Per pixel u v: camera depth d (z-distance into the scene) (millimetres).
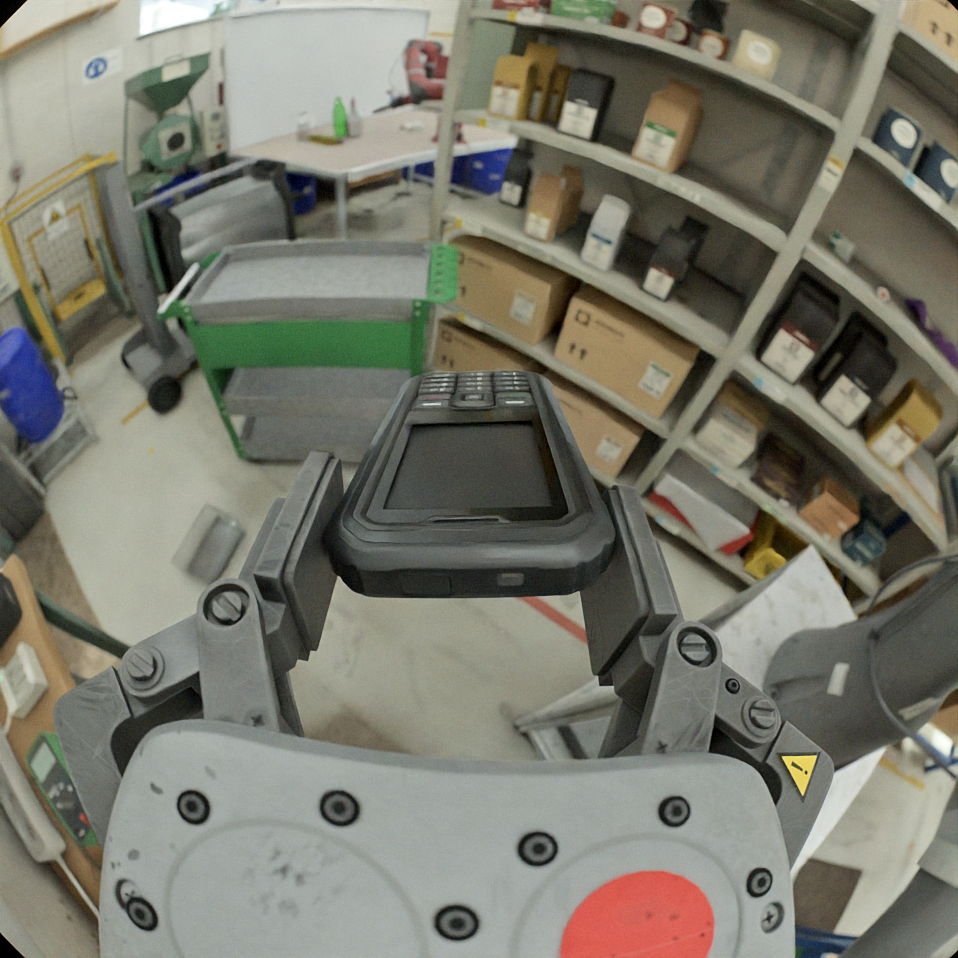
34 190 1151
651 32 553
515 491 103
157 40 1095
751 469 1277
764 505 1220
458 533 86
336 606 1343
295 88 1766
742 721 66
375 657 1273
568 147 874
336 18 1493
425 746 1139
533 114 971
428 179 3079
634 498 102
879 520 1094
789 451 1256
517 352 1560
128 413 1618
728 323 1110
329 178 1570
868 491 1354
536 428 131
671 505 1522
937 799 920
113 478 1423
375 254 1237
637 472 1649
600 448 1545
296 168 1610
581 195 1200
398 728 1158
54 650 374
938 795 934
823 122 469
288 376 1443
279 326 1051
